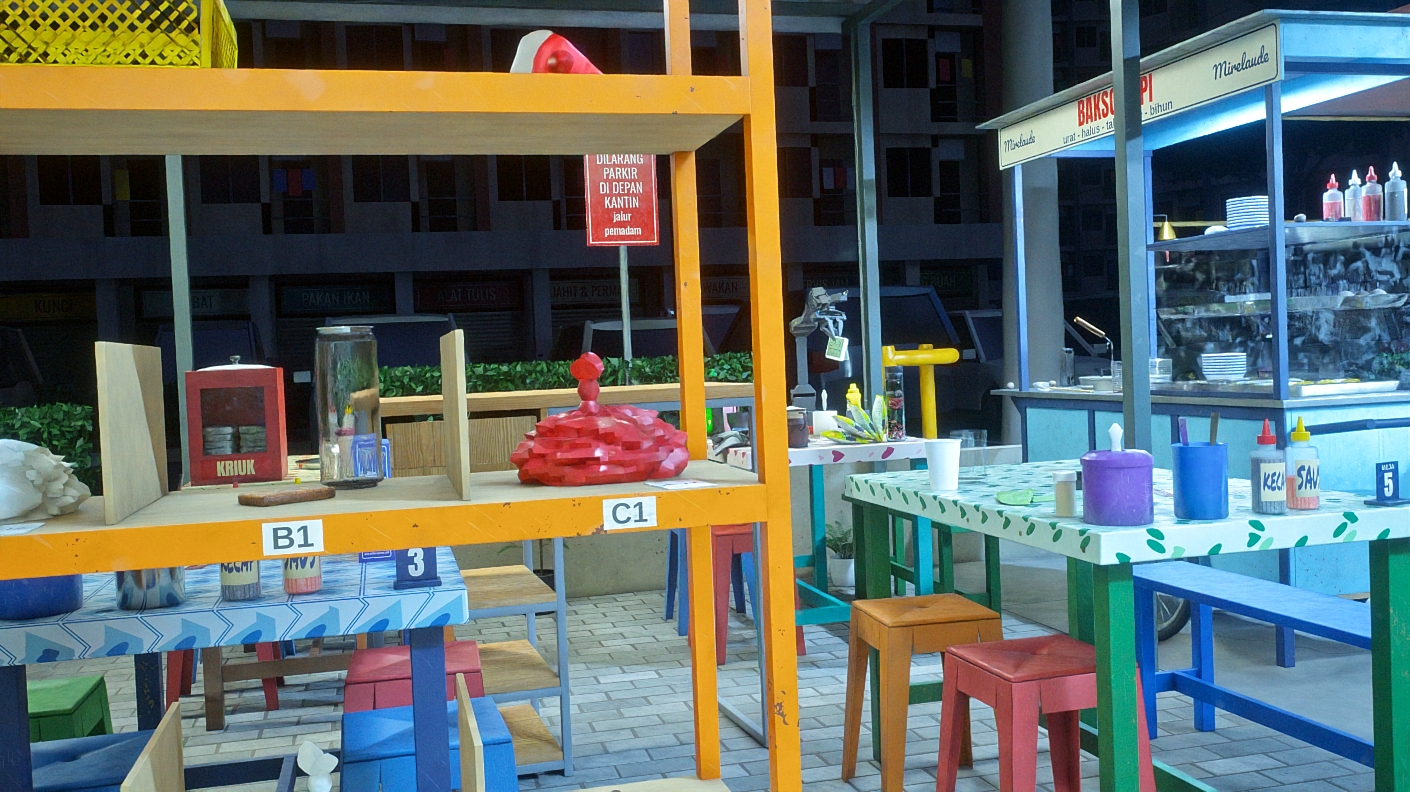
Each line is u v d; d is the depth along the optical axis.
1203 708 3.373
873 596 3.216
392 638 4.985
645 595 5.665
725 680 4.125
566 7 5.602
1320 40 3.700
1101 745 2.207
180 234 5.135
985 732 3.465
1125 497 2.177
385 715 2.238
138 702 2.782
